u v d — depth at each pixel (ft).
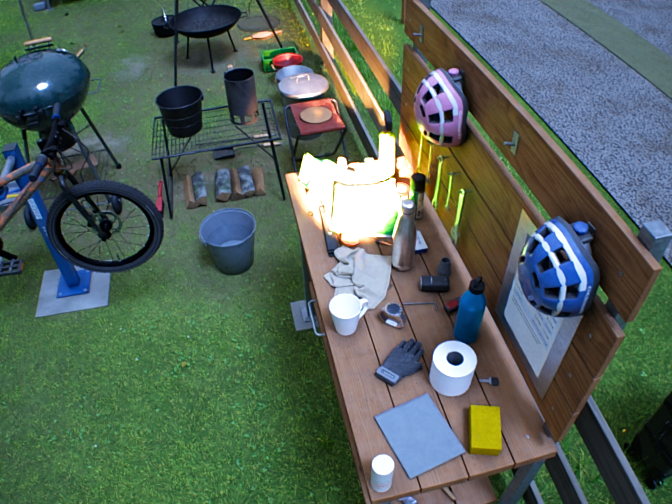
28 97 8.656
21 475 6.796
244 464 6.968
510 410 4.567
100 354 8.276
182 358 8.147
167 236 10.190
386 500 4.116
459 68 4.782
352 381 4.850
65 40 17.632
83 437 7.242
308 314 8.675
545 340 4.062
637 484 3.934
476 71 4.455
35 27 18.904
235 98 9.672
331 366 7.048
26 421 7.406
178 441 7.214
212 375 7.981
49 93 8.777
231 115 10.014
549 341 4.000
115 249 9.981
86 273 9.490
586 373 3.547
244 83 9.491
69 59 9.214
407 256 5.600
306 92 11.461
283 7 18.541
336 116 10.476
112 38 17.391
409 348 5.035
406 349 5.017
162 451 7.105
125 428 7.353
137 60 15.937
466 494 5.751
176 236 10.182
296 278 9.311
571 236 3.170
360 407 4.659
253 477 6.835
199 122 9.843
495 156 4.504
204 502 6.555
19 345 8.407
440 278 5.523
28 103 8.683
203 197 10.625
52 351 8.320
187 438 7.247
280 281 9.294
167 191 10.010
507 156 4.210
